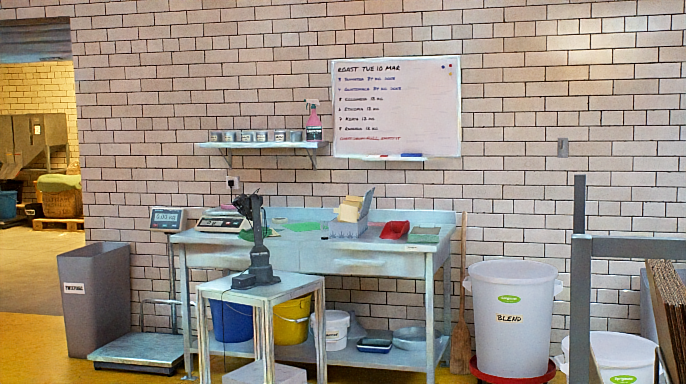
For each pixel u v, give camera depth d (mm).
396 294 4986
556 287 4289
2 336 5699
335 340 4565
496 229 4745
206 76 5170
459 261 4838
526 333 4237
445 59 4685
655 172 4438
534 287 4196
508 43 4579
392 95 4808
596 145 4512
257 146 4869
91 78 5425
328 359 4457
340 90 4901
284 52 4989
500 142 4668
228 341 4783
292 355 4539
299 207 5101
